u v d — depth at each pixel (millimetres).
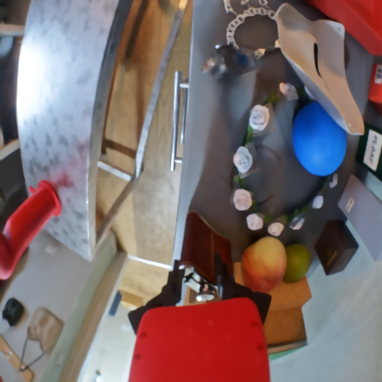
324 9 57
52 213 432
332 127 91
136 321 120
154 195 1234
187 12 642
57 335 639
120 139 1090
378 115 77
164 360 69
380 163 71
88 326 957
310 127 112
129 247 1590
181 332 89
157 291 1915
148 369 64
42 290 888
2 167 848
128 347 1628
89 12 198
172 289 145
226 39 133
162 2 630
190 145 198
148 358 72
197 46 144
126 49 807
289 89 115
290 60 70
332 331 123
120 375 1253
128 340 1718
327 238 182
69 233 518
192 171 213
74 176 386
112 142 1112
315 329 176
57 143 352
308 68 97
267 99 137
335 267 148
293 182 184
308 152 122
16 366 308
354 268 131
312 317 206
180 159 315
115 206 809
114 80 911
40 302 800
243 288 127
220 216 234
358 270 119
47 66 261
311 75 98
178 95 261
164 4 636
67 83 277
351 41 60
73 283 1032
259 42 123
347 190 148
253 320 81
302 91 119
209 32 133
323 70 99
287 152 170
